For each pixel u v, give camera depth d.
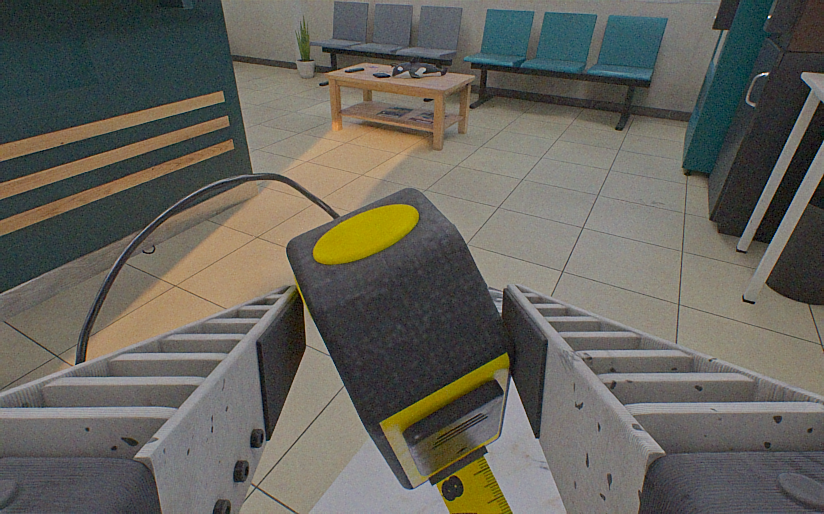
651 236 2.205
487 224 2.289
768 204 1.945
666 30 3.696
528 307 0.102
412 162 3.014
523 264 1.981
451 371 0.101
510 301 0.113
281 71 5.614
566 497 0.077
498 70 4.142
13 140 1.516
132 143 1.868
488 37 4.244
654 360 0.077
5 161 1.512
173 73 1.942
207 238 2.137
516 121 3.868
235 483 0.076
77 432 0.060
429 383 0.100
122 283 1.826
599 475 0.064
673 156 3.175
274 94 4.588
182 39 1.936
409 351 0.099
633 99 4.041
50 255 1.710
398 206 0.113
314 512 0.376
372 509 0.379
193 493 0.061
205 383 0.067
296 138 3.410
